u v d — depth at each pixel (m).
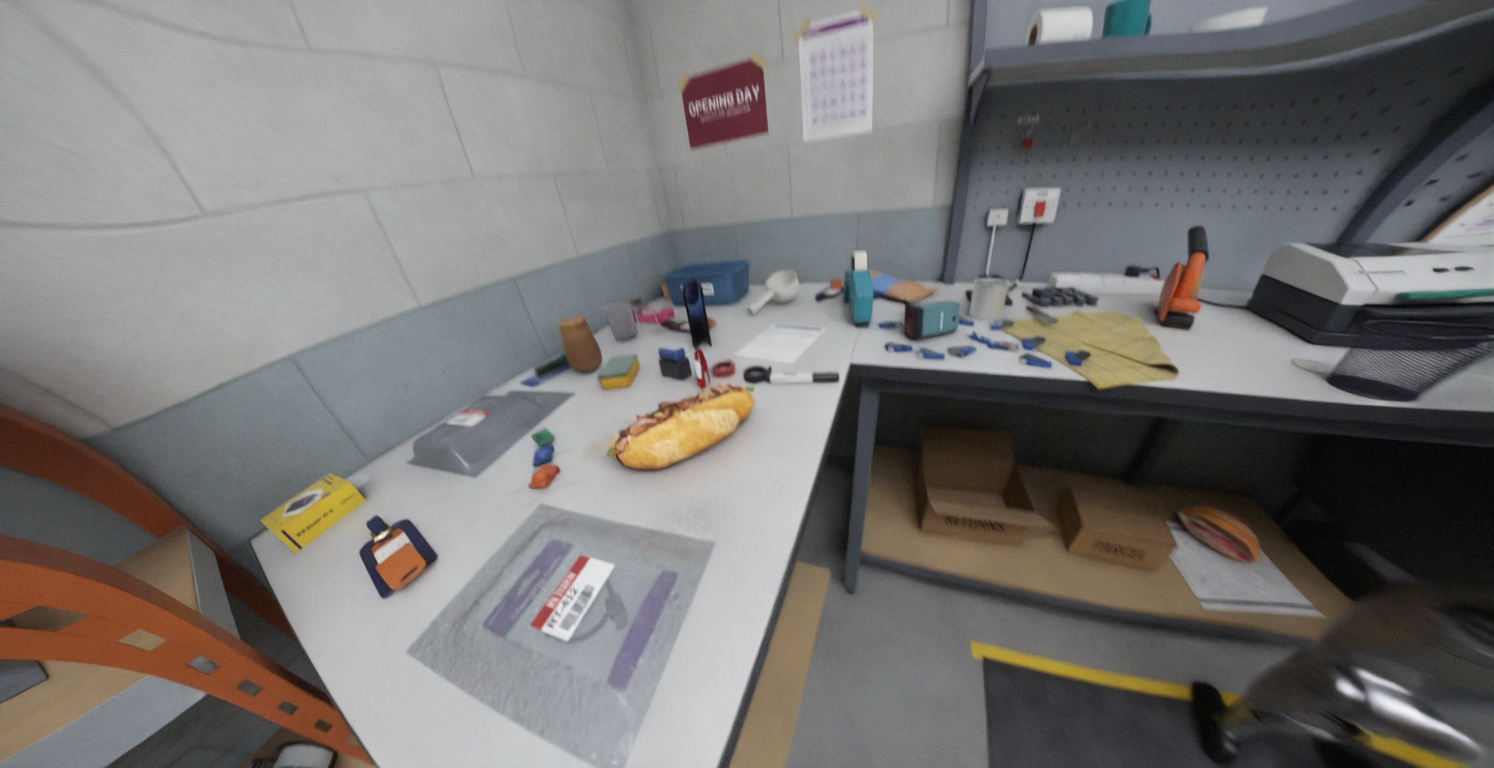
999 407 1.224
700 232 1.338
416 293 0.635
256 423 0.437
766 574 0.329
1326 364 0.452
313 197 0.470
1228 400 0.446
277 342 0.455
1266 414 0.453
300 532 0.410
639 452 0.443
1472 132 0.493
